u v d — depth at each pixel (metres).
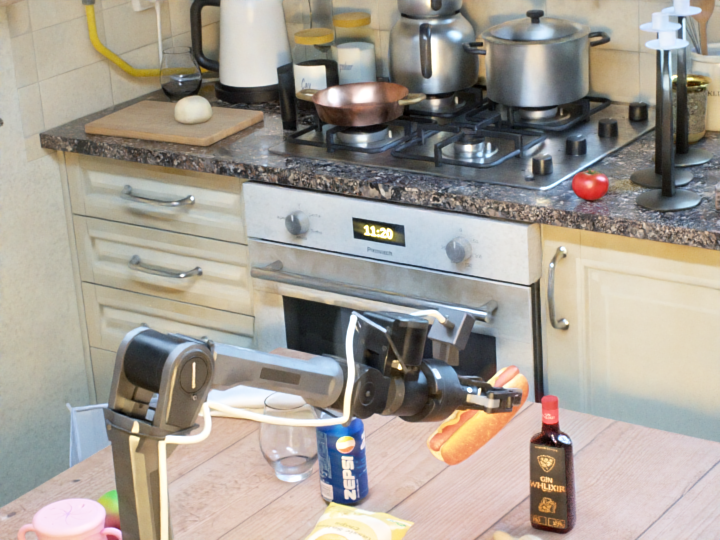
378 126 3.231
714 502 2.243
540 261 2.913
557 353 2.956
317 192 3.110
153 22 3.696
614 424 2.476
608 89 3.405
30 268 3.505
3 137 3.393
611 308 2.866
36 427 3.585
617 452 2.394
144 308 3.512
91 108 3.580
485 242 2.917
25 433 3.562
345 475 2.278
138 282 3.498
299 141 3.213
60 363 3.616
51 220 3.533
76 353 3.651
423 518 2.256
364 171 3.078
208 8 3.834
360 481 2.291
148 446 1.717
